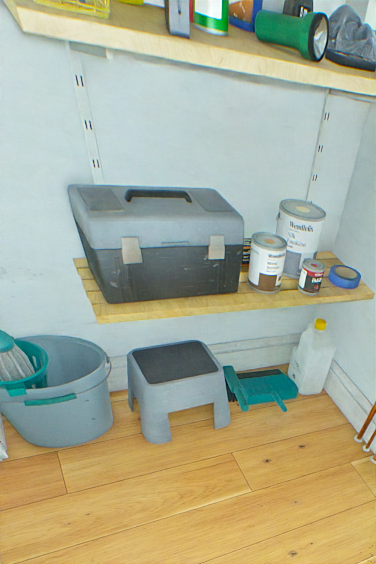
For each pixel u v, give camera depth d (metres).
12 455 1.133
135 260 0.818
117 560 1.004
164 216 0.791
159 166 0.907
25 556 0.967
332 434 1.437
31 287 0.995
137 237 0.789
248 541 1.107
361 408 1.403
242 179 1.007
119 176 0.889
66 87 0.742
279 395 1.466
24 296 1.005
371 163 1.051
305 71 0.595
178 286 0.919
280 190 1.072
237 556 1.073
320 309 1.468
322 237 1.249
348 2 0.813
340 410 1.528
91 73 0.742
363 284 1.189
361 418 1.422
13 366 0.967
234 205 1.051
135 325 1.210
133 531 1.061
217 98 0.854
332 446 1.400
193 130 0.881
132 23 0.517
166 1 0.521
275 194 1.075
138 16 0.569
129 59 0.749
